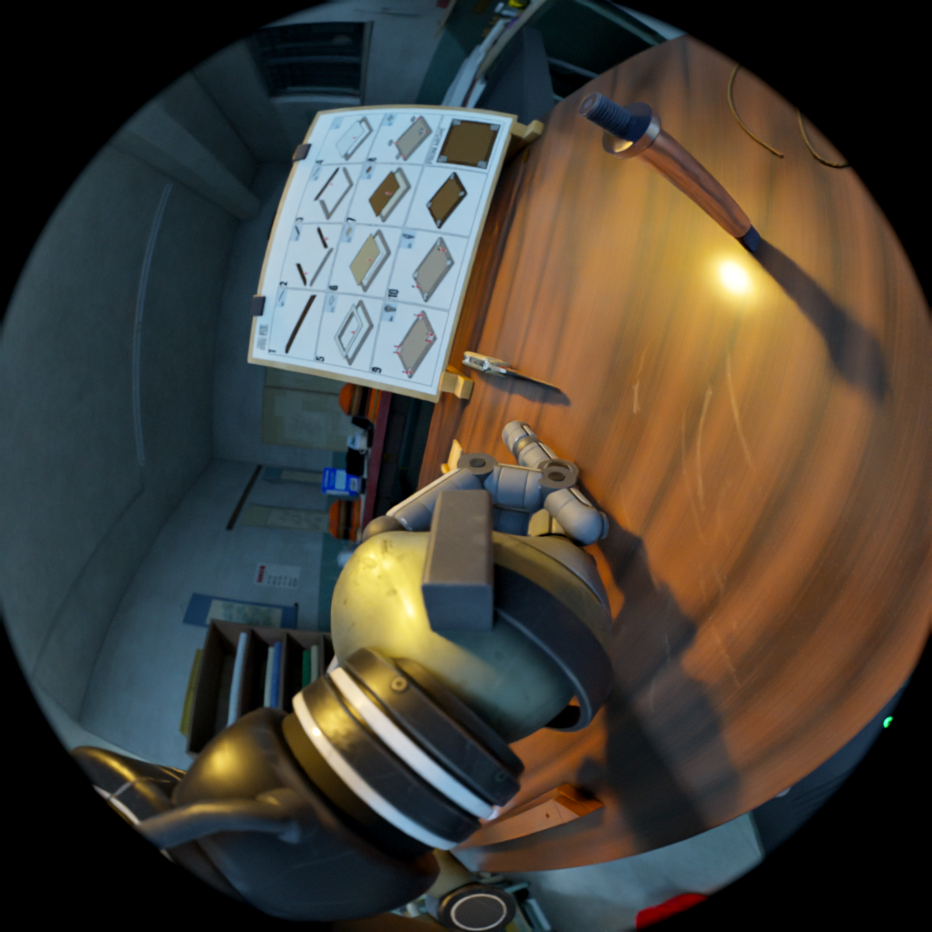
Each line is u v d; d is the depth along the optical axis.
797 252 0.070
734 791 0.062
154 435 2.278
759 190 0.076
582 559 0.099
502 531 0.152
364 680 0.062
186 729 0.938
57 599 0.780
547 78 0.400
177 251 1.794
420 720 0.054
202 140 1.161
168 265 1.748
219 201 1.994
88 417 1.221
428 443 0.592
